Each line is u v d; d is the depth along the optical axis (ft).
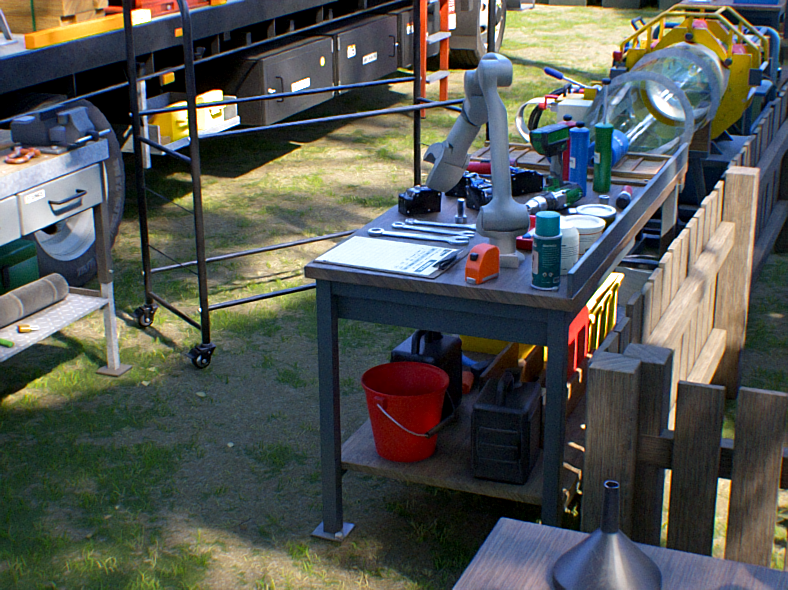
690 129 14.007
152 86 22.255
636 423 8.476
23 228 12.591
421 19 26.339
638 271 15.413
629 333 9.460
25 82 15.245
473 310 9.922
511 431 10.377
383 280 10.044
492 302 9.839
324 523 11.087
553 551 5.421
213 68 21.464
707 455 8.339
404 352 11.457
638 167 12.991
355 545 10.909
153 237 19.323
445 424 10.928
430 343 11.637
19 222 12.583
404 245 10.686
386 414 10.628
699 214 11.871
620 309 15.613
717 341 13.154
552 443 10.006
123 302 16.630
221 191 21.744
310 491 11.843
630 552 5.074
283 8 20.957
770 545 8.362
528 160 13.305
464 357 12.821
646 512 8.707
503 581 5.208
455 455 11.062
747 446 8.208
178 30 18.141
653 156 13.218
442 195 12.209
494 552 5.418
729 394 13.663
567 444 11.241
